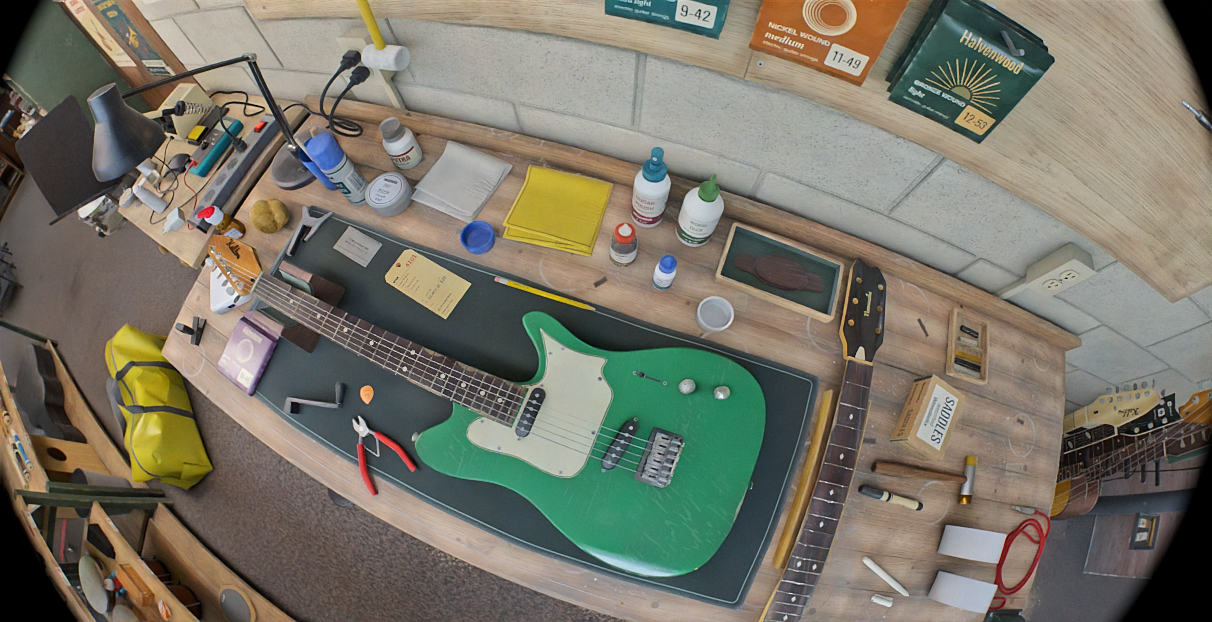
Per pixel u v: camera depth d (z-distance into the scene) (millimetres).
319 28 601
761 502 532
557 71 572
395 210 708
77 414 1232
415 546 1250
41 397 1090
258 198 750
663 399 546
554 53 540
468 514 529
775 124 521
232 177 741
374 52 532
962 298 626
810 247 690
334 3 496
